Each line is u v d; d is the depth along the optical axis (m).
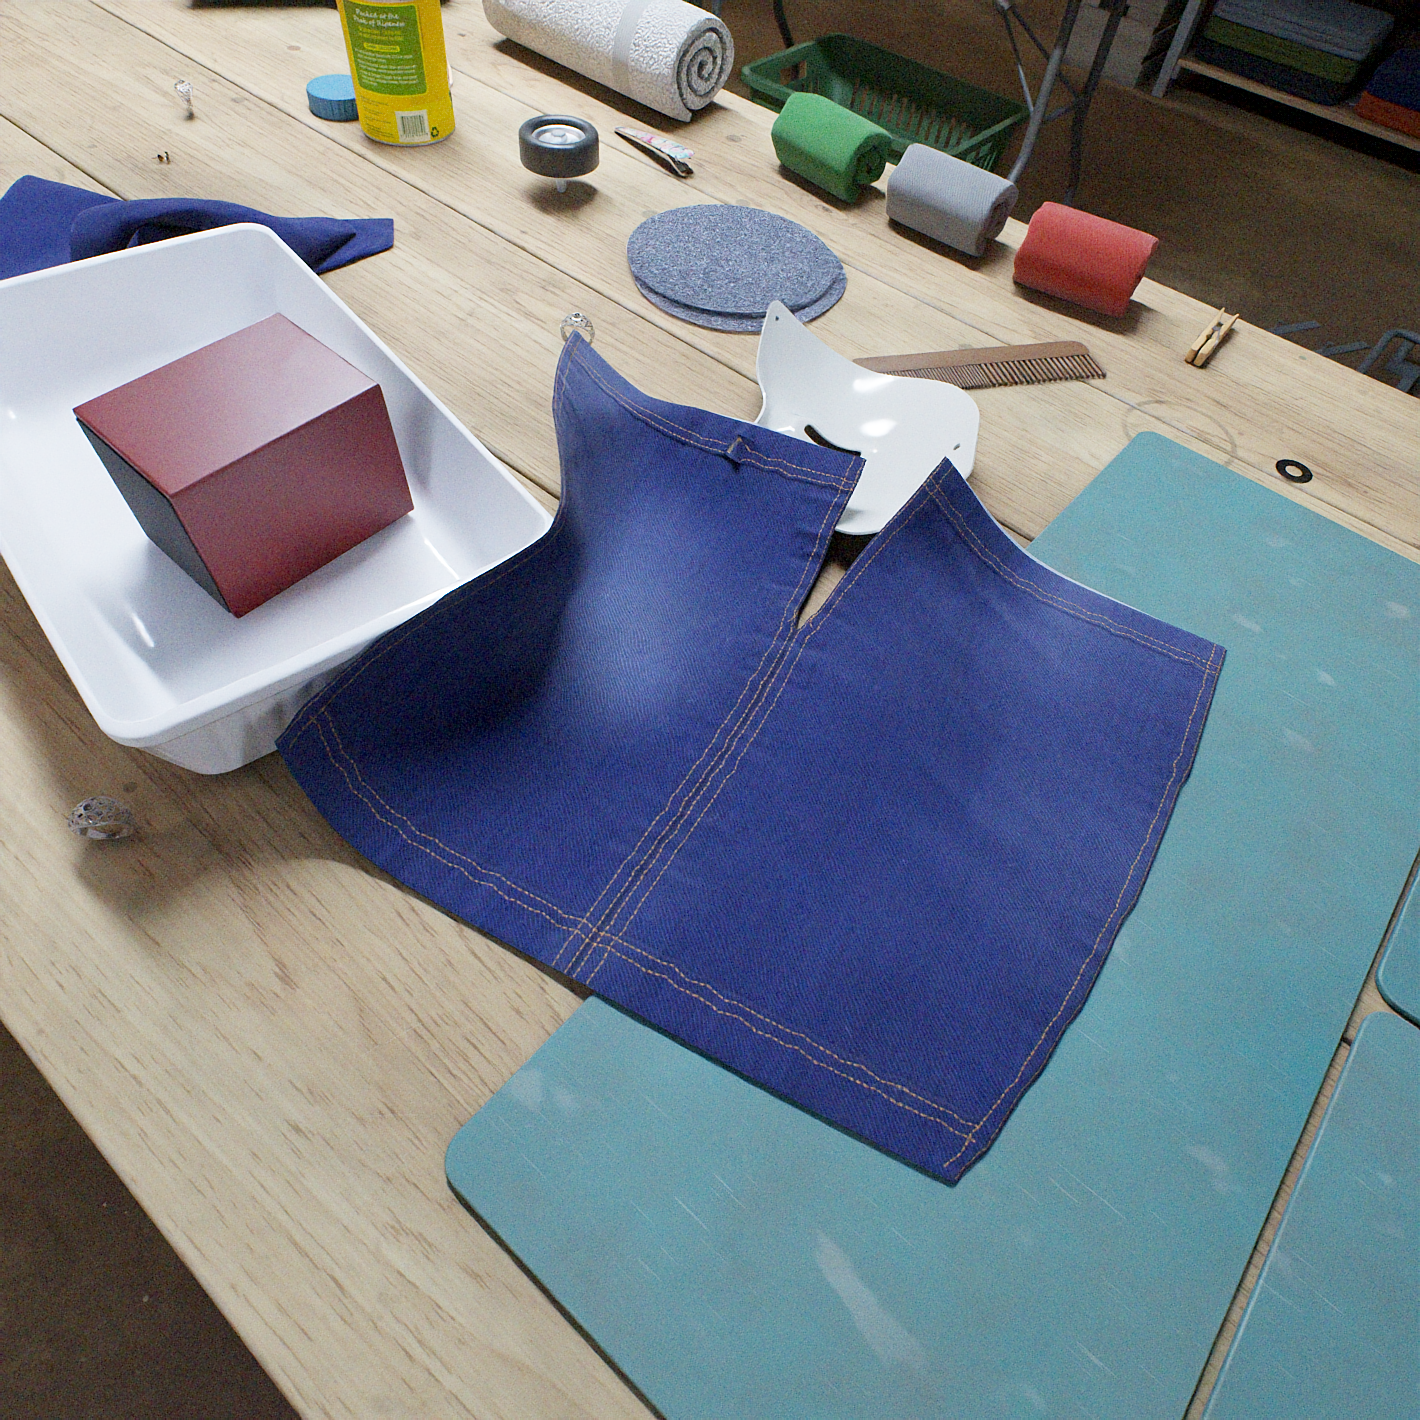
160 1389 0.926
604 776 0.428
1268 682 0.496
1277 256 2.563
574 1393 0.295
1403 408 0.672
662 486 0.540
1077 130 2.200
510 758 0.429
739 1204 0.327
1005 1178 0.340
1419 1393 0.311
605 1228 0.319
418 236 0.696
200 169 0.727
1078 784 0.443
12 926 0.367
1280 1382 0.310
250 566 0.442
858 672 0.461
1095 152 2.868
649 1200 0.326
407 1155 0.331
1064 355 0.667
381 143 0.778
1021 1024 0.371
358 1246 0.313
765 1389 0.297
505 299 0.656
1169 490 0.586
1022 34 3.432
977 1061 0.361
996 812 0.430
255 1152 0.327
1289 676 0.500
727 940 0.381
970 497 0.510
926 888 0.403
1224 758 0.463
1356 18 2.888
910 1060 0.359
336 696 0.381
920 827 0.421
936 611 0.489
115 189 0.700
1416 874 0.434
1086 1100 0.359
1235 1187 0.344
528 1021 0.362
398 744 0.412
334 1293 0.305
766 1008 0.366
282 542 0.448
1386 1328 0.322
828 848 0.411
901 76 2.464
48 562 0.433
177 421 0.417
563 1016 0.365
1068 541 0.549
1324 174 2.917
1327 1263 0.332
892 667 0.464
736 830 0.413
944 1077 0.356
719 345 0.645
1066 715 0.467
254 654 0.443
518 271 0.679
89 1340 0.944
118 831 0.394
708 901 0.391
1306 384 0.679
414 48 0.729
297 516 0.446
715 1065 0.355
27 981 0.355
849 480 0.527
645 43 0.801
